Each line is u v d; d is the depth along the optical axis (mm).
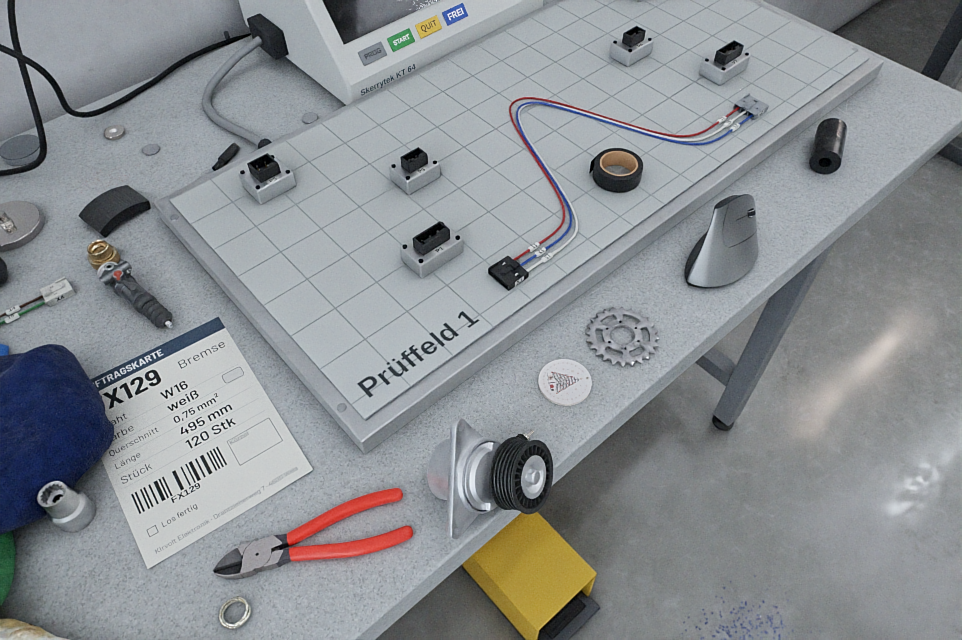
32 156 877
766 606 1404
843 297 1863
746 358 1432
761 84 911
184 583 573
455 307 702
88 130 917
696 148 839
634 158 800
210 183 813
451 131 863
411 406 641
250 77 982
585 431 650
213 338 717
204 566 581
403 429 653
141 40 977
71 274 771
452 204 788
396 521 601
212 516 605
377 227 768
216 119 912
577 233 759
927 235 1991
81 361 703
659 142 846
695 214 813
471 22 969
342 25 877
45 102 943
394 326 689
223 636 549
